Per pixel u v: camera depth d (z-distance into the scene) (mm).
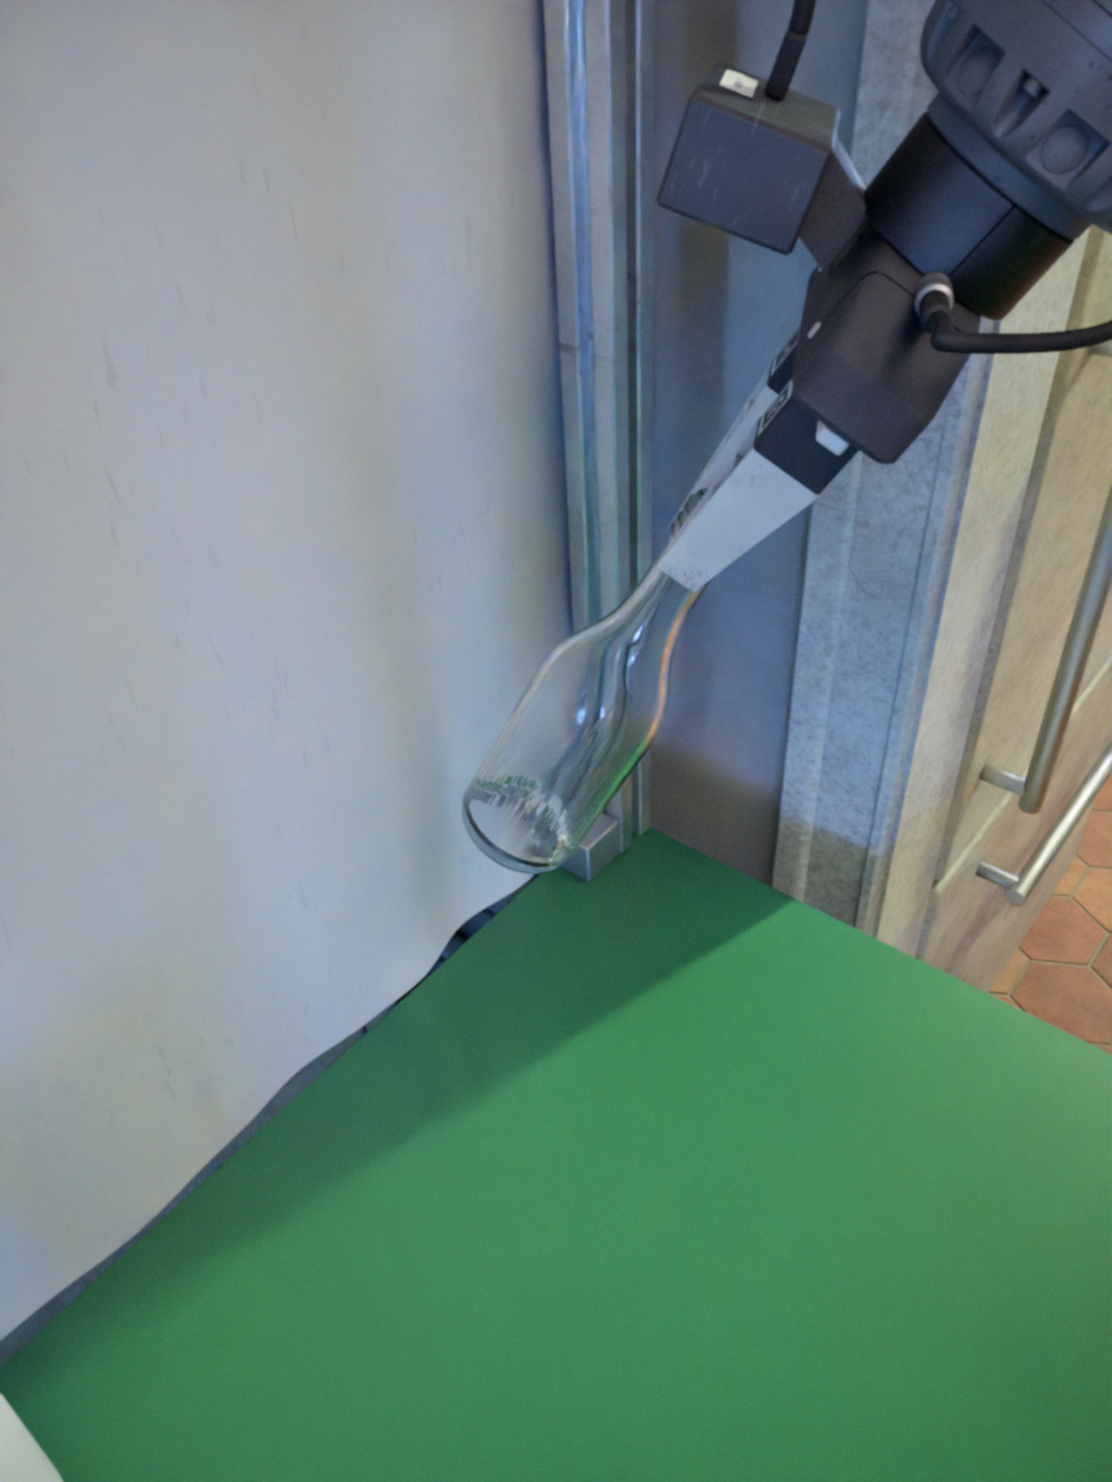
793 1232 623
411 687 664
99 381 444
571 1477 536
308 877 651
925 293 332
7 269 402
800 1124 675
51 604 461
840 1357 571
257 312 481
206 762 563
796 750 858
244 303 475
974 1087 689
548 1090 703
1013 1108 676
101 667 491
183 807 561
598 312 608
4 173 390
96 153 410
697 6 635
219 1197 658
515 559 688
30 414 426
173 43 413
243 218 460
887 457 345
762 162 332
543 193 600
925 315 322
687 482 817
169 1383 579
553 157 576
